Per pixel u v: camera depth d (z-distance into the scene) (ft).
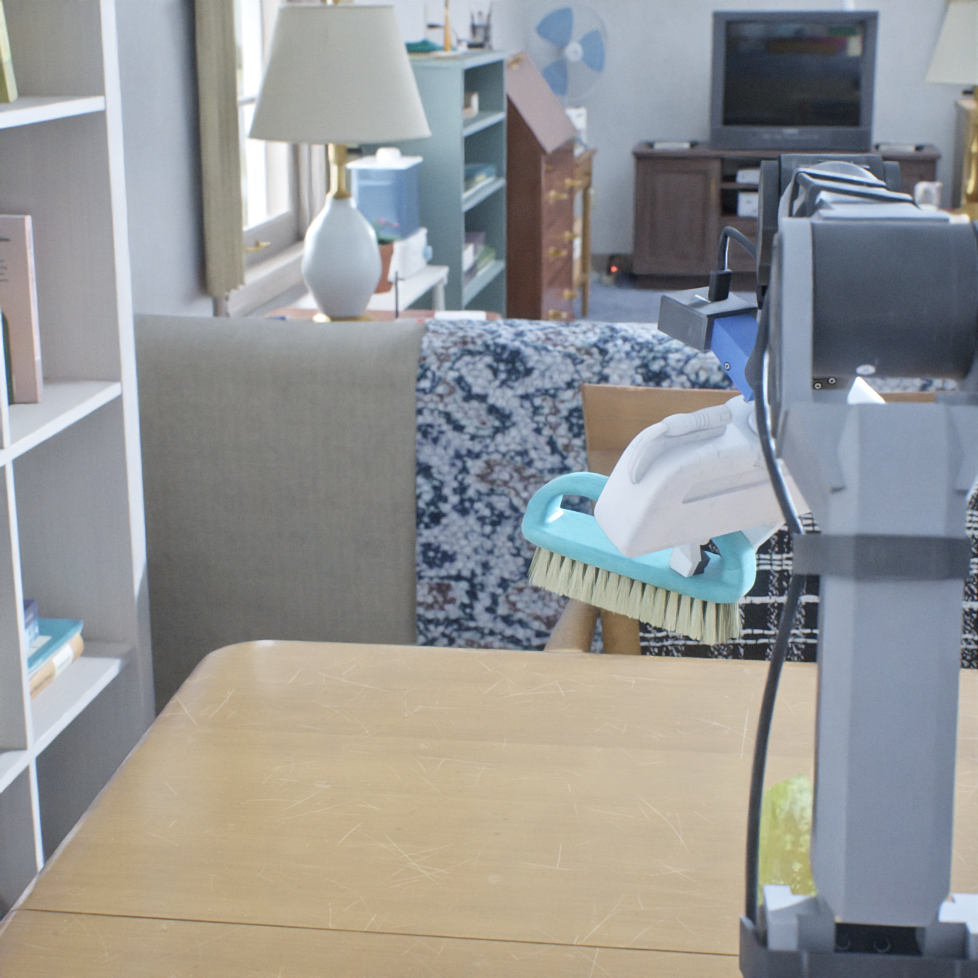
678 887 3.540
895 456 2.041
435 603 8.604
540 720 4.352
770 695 2.241
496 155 17.964
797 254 2.158
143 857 3.671
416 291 14.337
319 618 8.775
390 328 8.561
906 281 2.138
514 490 8.378
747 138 24.410
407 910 3.456
